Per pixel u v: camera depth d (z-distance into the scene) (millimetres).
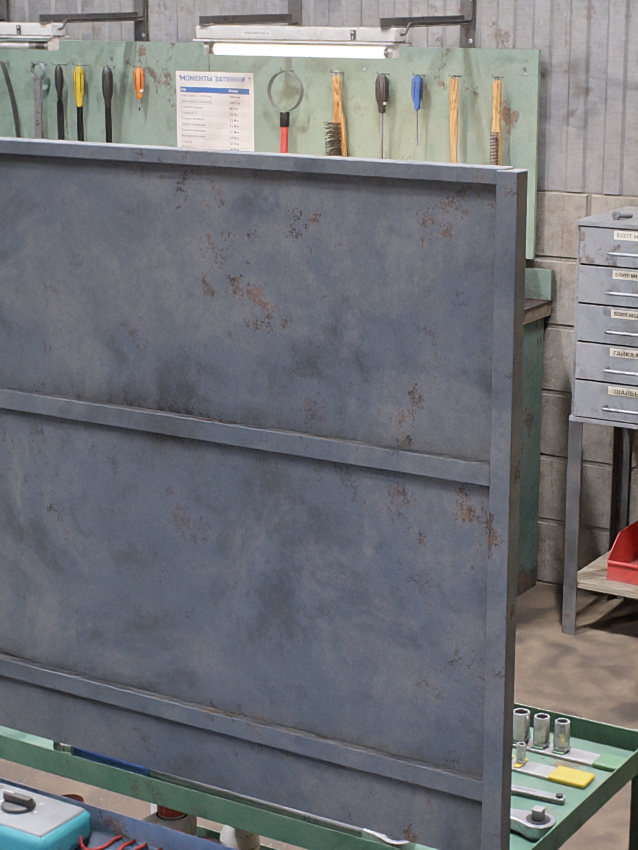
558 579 5416
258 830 2086
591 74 5032
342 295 1876
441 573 1882
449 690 1907
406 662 1929
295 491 1961
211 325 1975
